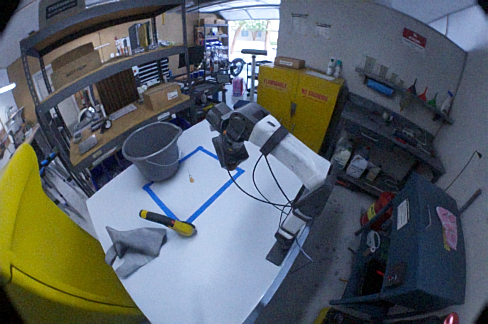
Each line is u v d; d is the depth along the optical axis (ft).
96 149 2.690
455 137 2.175
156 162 2.378
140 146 2.834
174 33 12.819
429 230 1.383
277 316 2.765
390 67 3.608
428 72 2.643
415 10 2.853
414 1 2.199
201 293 1.530
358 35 3.701
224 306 1.432
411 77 3.231
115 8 1.525
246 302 1.486
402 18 2.250
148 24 2.903
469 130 1.494
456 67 1.618
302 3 4.042
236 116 1.114
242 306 1.445
